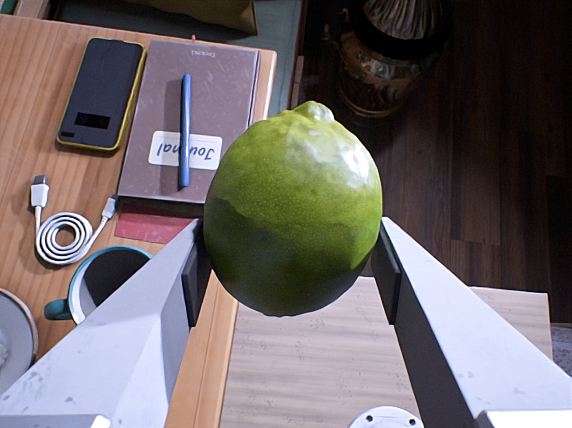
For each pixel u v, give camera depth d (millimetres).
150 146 489
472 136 1365
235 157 122
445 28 1003
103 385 78
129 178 477
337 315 571
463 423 75
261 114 527
